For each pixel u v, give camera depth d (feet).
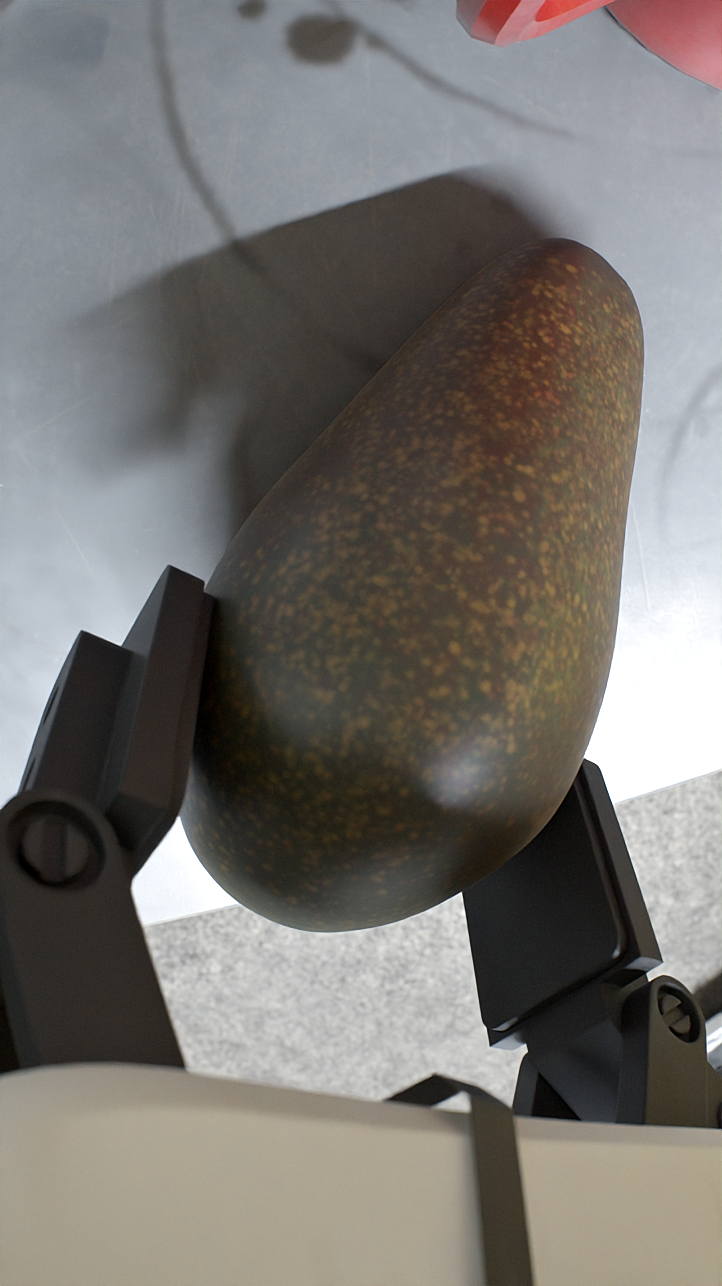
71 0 0.346
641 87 0.385
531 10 0.247
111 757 0.266
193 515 0.478
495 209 0.414
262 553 0.325
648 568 0.511
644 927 0.341
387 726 0.286
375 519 0.305
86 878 0.220
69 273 0.413
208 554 0.489
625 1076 0.295
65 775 0.255
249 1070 4.969
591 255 0.363
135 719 0.255
